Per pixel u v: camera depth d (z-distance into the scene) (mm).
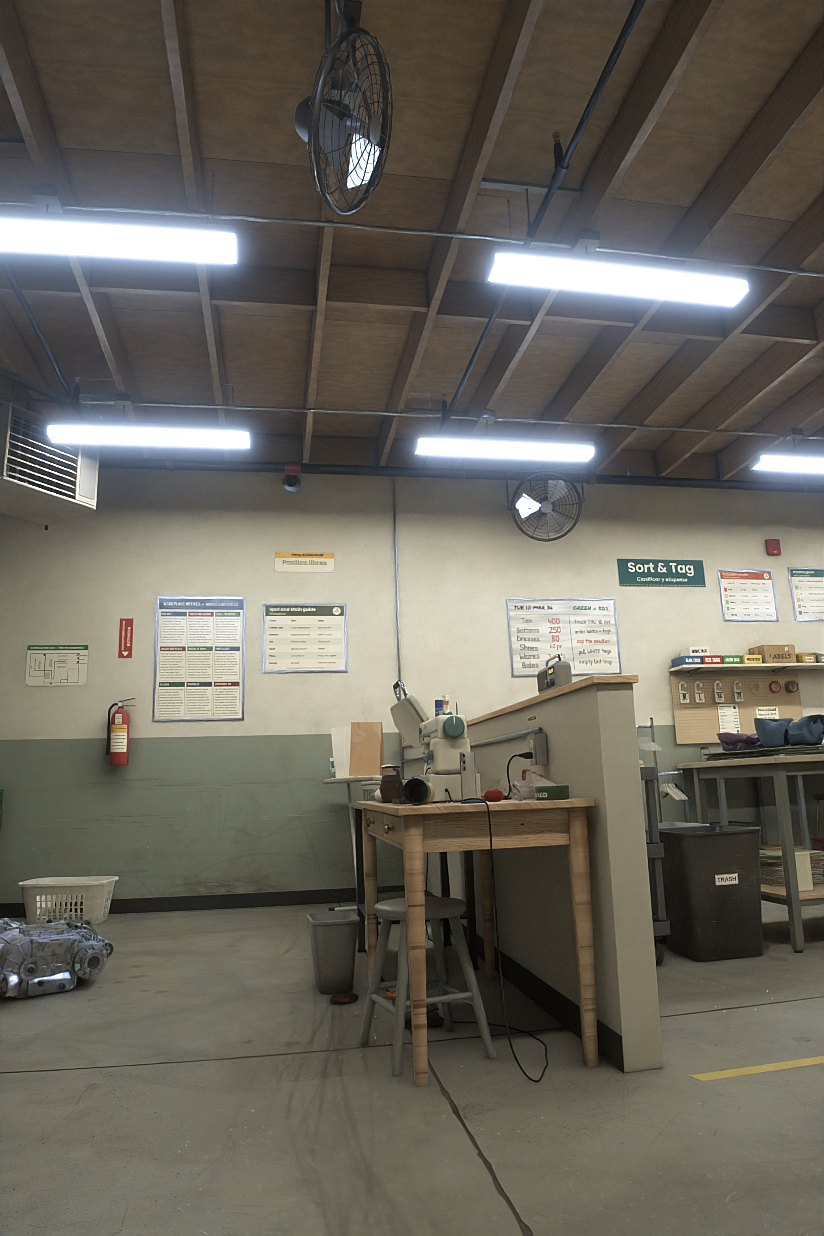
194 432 4836
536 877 2881
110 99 3086
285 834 5634
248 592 5961
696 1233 1331
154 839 5472
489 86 3013
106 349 4478
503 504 6482
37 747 5464
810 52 2903
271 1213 1462
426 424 6155
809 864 3625
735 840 3466
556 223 3937
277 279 4190
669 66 2804
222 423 5464
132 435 4772
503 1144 1729
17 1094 2079
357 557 6168
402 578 6196
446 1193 1521
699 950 3368
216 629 5855
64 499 4826
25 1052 2434
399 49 2930
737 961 3335
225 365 5173
